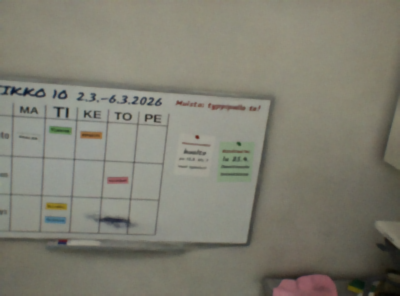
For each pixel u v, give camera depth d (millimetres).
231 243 1764
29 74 1521
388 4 1599
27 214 1639
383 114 1710
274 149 1697
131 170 1640
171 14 1522
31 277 1722
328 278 1801
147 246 1701
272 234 1793
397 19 1617
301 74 1631
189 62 1572
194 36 1550
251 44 1580
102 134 1592
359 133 1719
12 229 1648
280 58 1606
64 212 1653
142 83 1573
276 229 1789
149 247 1675
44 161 1594
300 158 1719
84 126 1577
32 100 1532
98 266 1742
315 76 1639
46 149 1583
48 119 1556
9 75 1515
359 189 1784
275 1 1550
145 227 1707
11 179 1598
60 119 1561
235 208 1729
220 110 1618
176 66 1571
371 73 1660
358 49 1630
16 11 1464
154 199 1681
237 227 1752
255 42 1580
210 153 1657
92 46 1520
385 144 1744
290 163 1720
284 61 1610
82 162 1611
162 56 1556
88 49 1522
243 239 1769
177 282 1802
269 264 1829
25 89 1520
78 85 1533
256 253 1808
